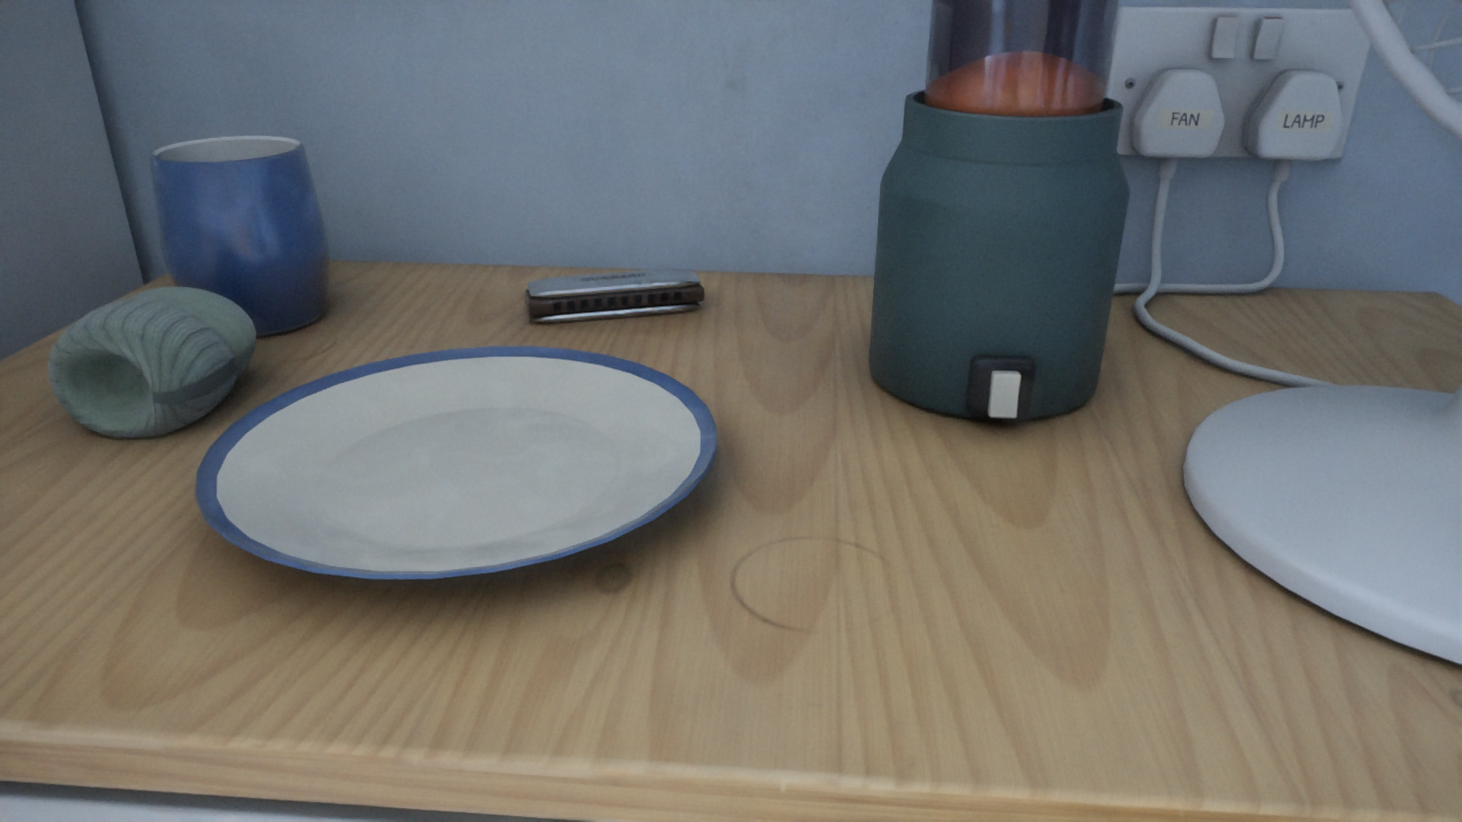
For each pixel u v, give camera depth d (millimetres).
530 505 400
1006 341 461
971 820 281
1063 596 357
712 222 700
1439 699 310
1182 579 367
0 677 317
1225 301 638
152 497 416
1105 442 464
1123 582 365
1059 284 452
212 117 698
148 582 363
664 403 461
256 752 293
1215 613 349
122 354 445
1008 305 454
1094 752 290
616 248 713
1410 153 644
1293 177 656
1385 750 291
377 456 436
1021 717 303
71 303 661
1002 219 439
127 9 672
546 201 703
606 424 460
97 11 675
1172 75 606
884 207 483
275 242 554
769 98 663
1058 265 448
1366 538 352
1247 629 341
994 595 358
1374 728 299
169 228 547
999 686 315
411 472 423
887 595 357
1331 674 321
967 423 481
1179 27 617
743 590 360
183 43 679
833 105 661
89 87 670
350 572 332
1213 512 390
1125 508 411
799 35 645
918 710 305
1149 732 297
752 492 422
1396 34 292
